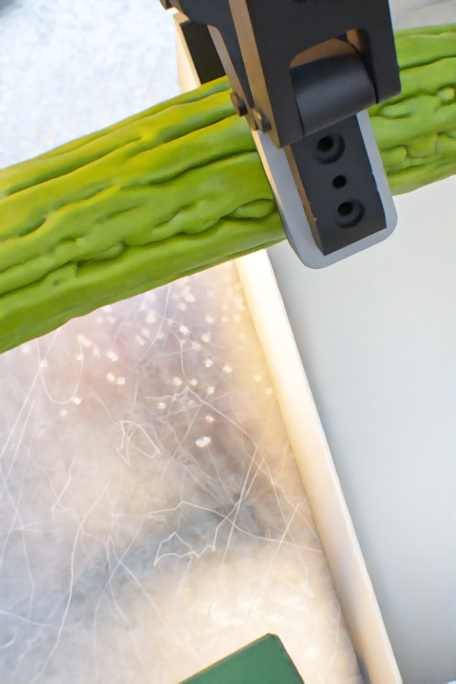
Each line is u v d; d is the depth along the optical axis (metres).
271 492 0.558
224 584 0.550
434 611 0.544
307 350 0.567
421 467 0.556
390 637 0.541
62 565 0.552
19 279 0.348
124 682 0.541
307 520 0.556
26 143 0.592
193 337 0.573
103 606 0.548
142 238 0.357
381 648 0.473
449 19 0.601
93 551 0.553
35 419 0.565
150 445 0.563
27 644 0.545
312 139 0.346
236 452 0.562
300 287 0.573
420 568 0.547
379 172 0.364
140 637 0.545
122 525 0.555
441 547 0.549
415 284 0.574
